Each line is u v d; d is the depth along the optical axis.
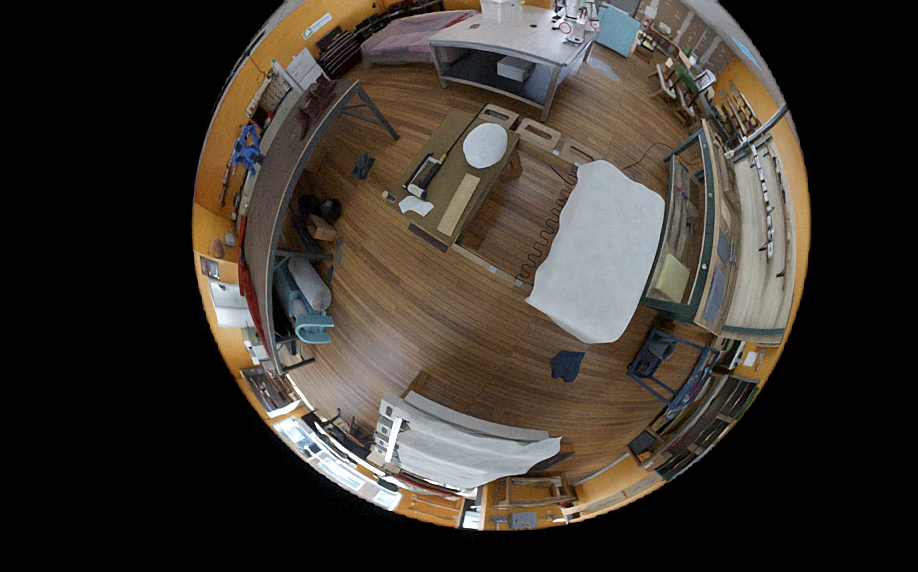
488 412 1.111
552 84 1.147
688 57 1.279
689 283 1.154
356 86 0.820
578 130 1.623
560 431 1.008
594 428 0.974
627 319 0.605
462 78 1.496
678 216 1.227
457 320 1.312
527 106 1.679
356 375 1.132
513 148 0.925
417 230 0.941
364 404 1.023
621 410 1.013
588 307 0.626
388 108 1.735
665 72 1.447
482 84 1.477
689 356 1.070
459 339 1.280
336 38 1.138
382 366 1.192
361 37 1.622
